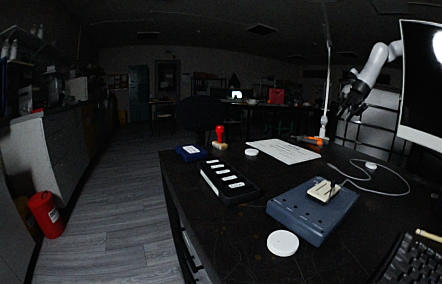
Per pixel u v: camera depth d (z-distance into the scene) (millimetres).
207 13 2845
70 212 1089
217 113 1251
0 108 448
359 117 1515
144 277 737
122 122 4888
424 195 244
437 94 197
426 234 136
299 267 158
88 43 2899
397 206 232
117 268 746
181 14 2809
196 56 5675
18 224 466
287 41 4392
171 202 550
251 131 4250
